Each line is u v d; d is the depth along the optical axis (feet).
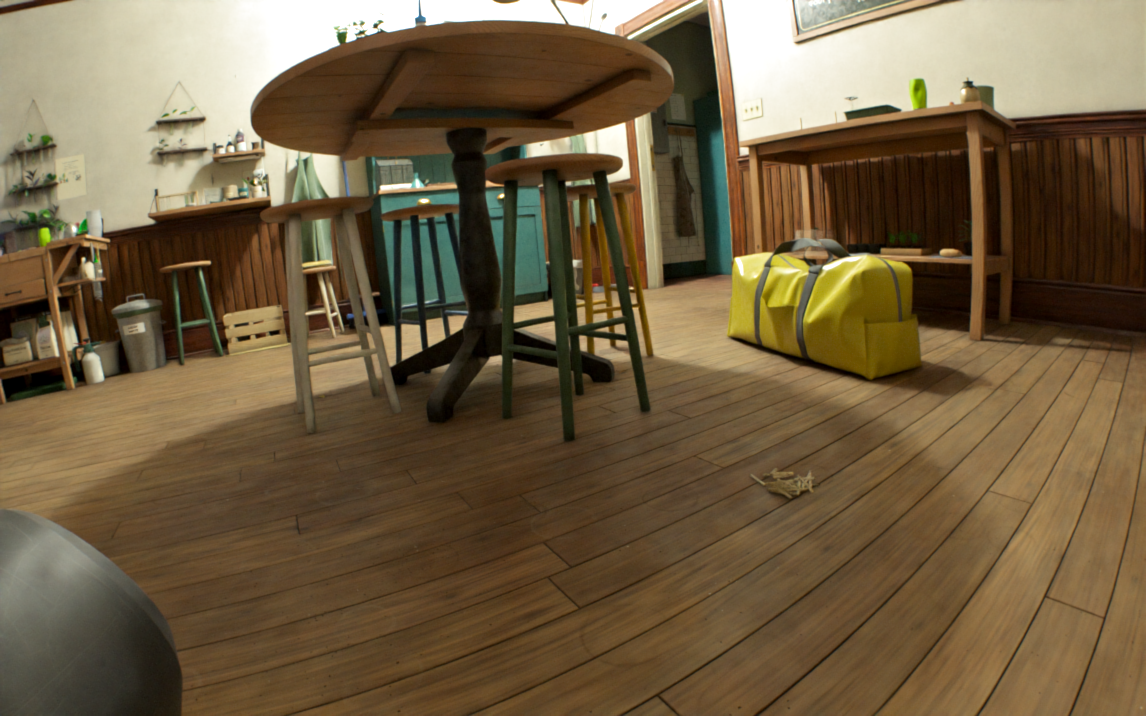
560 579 2.202
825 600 1.812
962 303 6.976
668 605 1.948
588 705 1.492
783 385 4.614
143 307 8.649
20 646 0.352
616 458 3.442
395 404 4.847
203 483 3.428
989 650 1.325
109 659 0.449
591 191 5.632
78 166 8.432
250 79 10.044
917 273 7.579
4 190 7.591
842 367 4.695
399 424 4.536
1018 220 5.941
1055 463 2.385
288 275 4.786
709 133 16.046
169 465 3.809
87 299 8.951
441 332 9.704
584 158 3.508
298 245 4.295
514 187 4.020
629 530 2.547
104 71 8.315
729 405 4.237
